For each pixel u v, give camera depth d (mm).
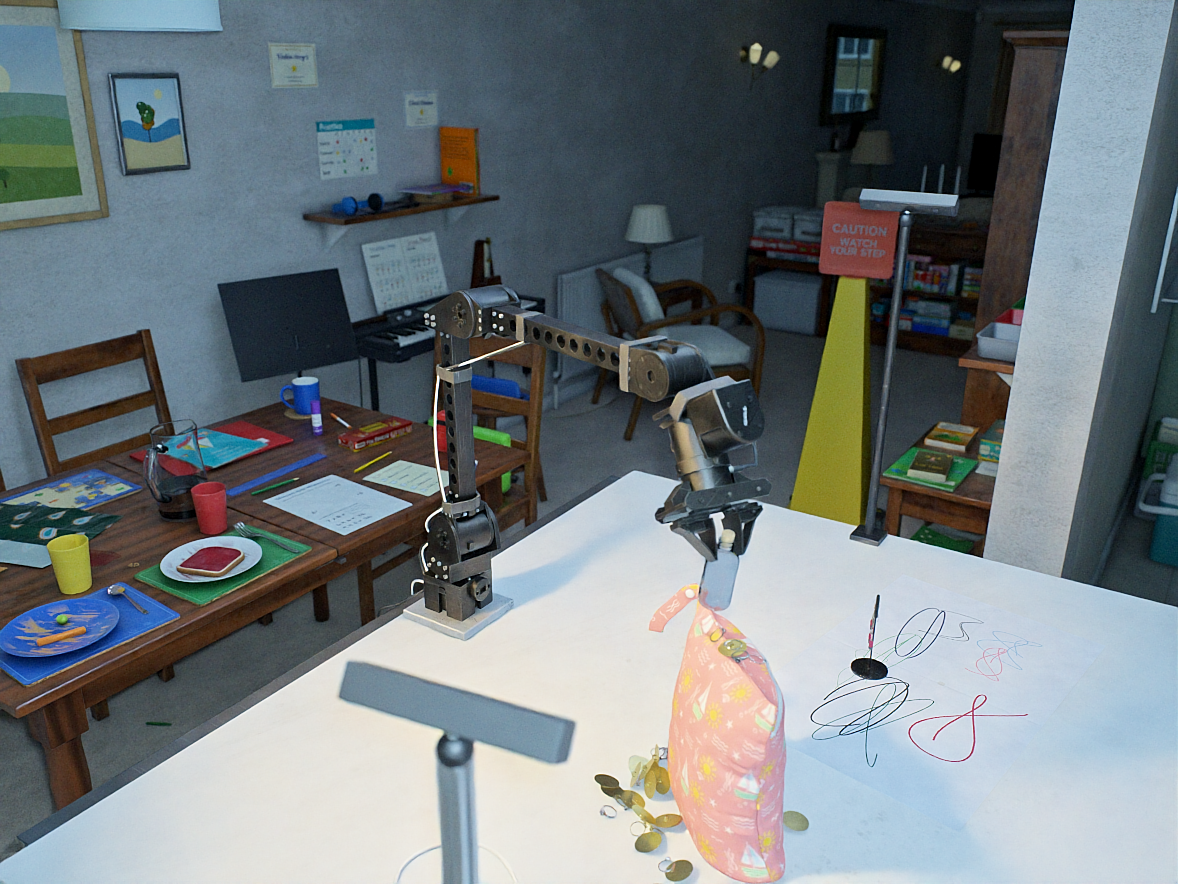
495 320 1419
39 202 2924
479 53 4356
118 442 3148
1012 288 3484
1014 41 3245
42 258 2977
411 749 1392
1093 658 1618
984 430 3681
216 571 2023
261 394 3754
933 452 3265
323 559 2146
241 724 1441
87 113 2981
